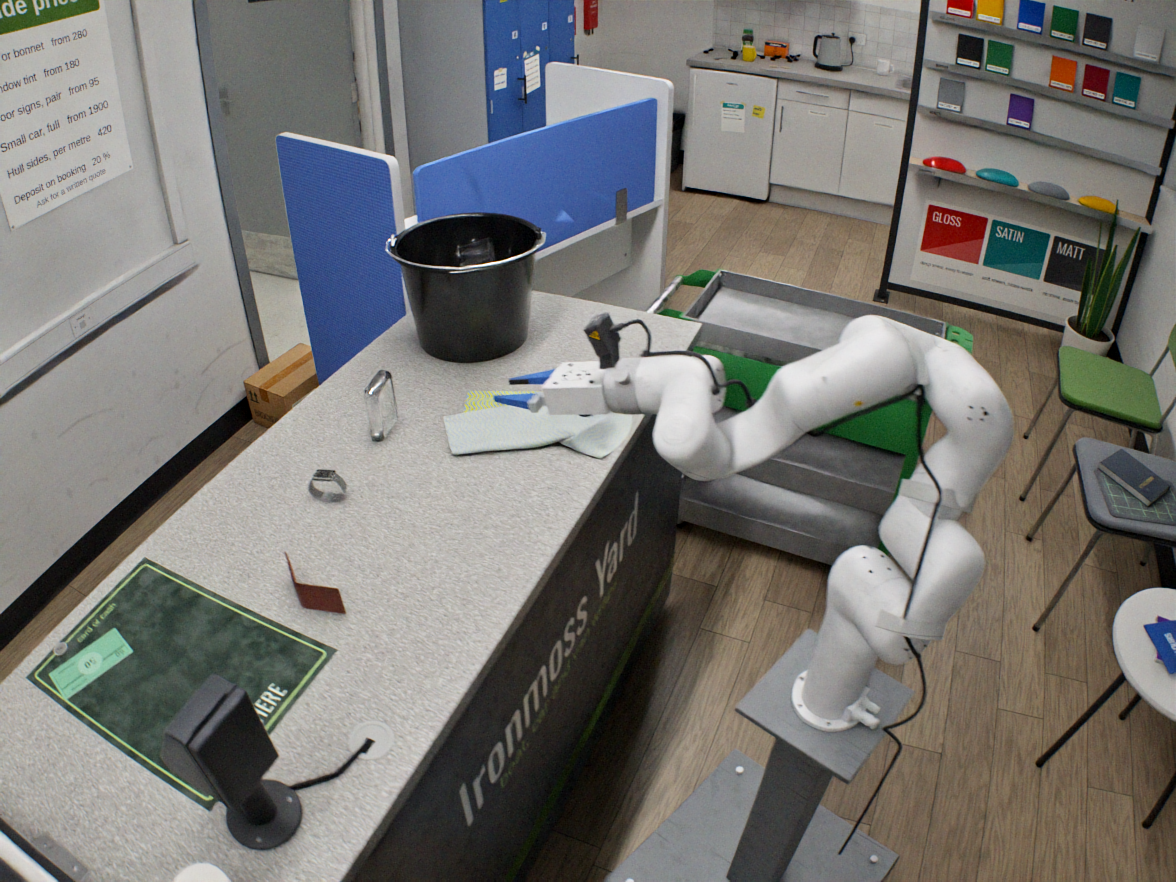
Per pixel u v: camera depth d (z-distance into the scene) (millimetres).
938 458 959
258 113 3612
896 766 1885
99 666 1025
